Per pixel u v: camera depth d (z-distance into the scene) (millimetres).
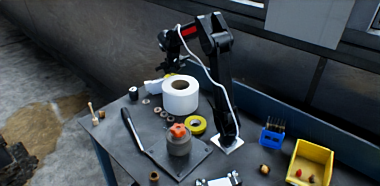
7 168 1687
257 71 1068
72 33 2490
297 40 881
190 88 964
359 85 803
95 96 2540
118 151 833
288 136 895
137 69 1842
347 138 751
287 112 866
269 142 849
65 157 1891
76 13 2193
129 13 1583
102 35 2013
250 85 1131
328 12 765
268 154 826
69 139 2045
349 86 826
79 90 2627
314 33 822
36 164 1836
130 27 1650
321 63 857
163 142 852
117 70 2107
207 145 857
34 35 3528
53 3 2498
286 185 730
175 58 992
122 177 1748
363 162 749
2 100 2476
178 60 1024
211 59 731
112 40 1924
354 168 779
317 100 930
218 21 715
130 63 1880
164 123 948
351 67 796
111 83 2337
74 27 2378
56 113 2316
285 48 929
